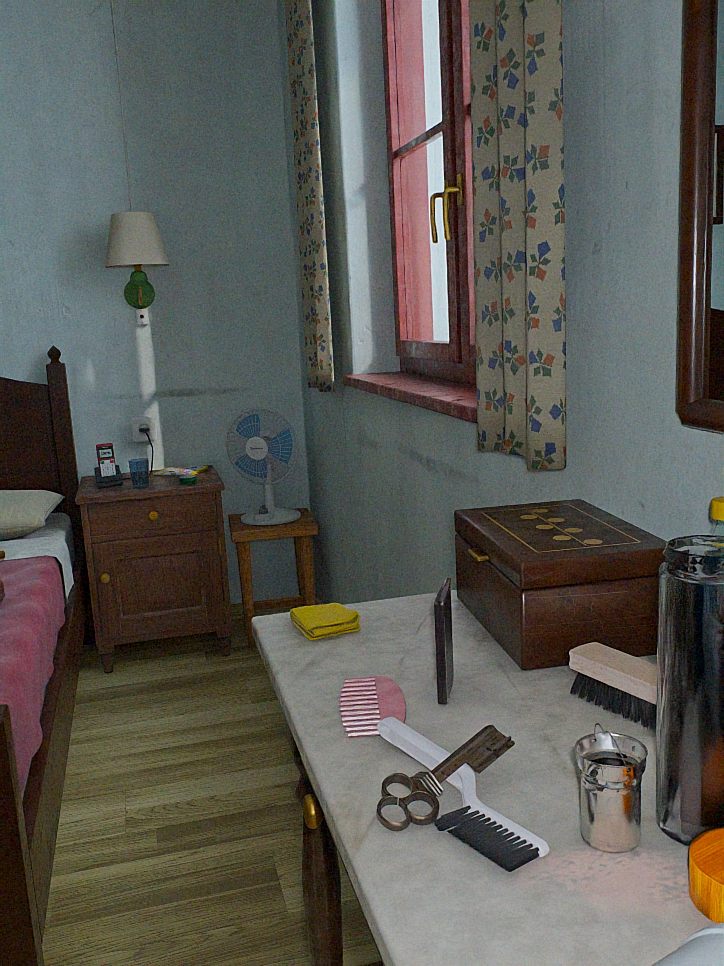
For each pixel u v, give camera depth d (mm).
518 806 664
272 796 2128
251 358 3241
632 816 597
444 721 805
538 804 665
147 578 2890
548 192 1145
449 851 613
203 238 3124
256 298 3207
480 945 522
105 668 2918
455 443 1764
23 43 2875
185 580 2924
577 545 933
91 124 2968
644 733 764
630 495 1151
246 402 3265
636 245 1081
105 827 2034
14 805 1253
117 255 2847
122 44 2950
